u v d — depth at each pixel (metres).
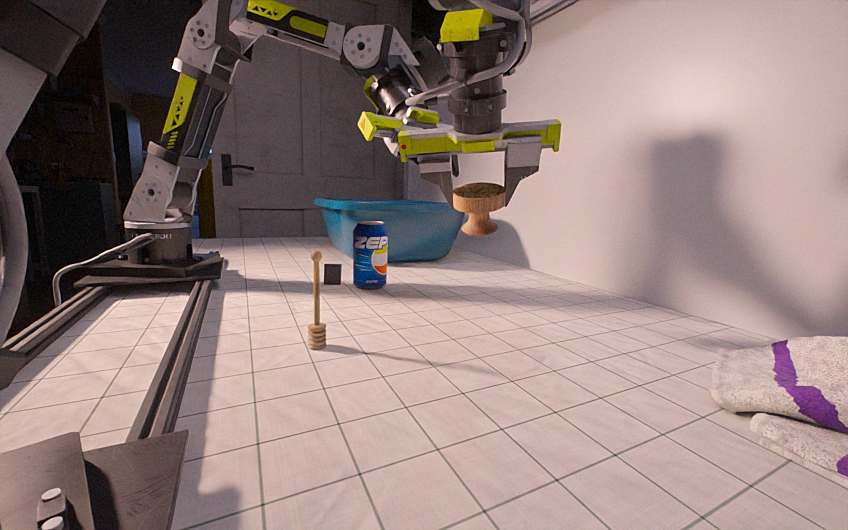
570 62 0.790
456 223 0.942
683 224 0.602
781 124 0.488
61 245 3.811
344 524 0.198
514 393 0.337
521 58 0.429
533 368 0.388
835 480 0.243
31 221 3.678
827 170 0.452
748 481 0.240
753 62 0.512
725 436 0.286
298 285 0.681
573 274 0.806
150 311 0.511
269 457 0.244
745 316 0.532
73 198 3.792
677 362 0.417
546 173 0.864
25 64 0.112
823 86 0.452
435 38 2.283
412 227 0.885
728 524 0.207
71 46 0.118
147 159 0.600
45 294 2.990
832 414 0.268
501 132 0.405
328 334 0.456
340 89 2.005
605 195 0.728
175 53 5.091
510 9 0.385
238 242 1.170
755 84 0.511
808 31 0.462
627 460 0.255
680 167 0.602
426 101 0.411
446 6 0.370
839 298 0.448
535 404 0.320
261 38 1.786
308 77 1.905
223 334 0.443
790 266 0.486
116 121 5.335
